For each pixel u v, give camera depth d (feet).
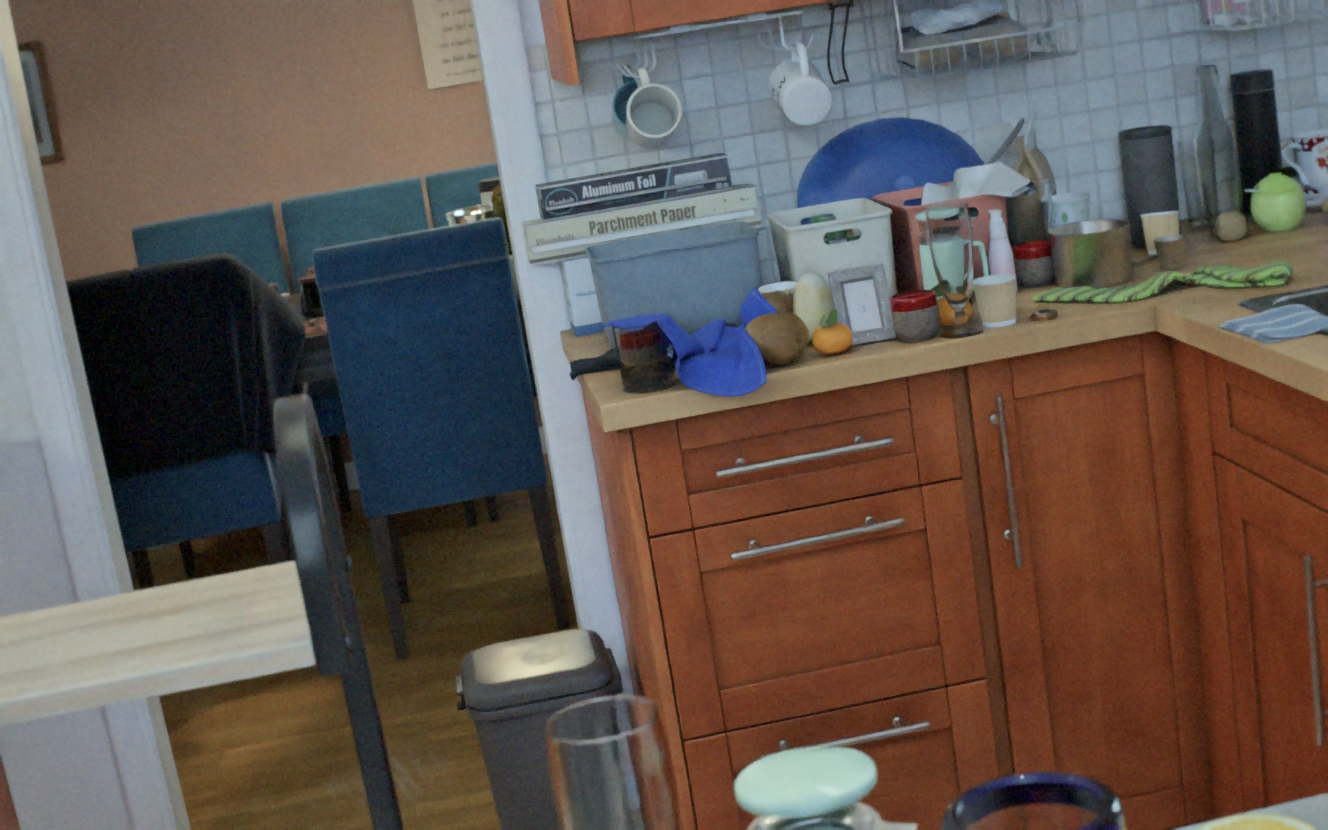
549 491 19.491
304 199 19.244
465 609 16.064
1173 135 10.917
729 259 9.589
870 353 8.704
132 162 19.895
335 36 19.955
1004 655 9.142
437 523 18.939
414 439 14.726
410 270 14.272
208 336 14.481
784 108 9.549
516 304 14.595
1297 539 7.903
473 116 20.336
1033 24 10.677
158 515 14.962
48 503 10.401
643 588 8.813
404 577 16.436
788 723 9.047
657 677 8.941
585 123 10.409
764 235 10.679
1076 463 9.028
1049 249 9.607
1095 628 9.211
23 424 10.296
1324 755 8.050
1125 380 8.983
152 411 14.500
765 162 10.601
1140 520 9.135
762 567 8.897
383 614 16.275
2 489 10.348
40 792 10.713
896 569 8.998
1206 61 10.869
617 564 10.353
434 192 19.380
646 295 9.582
